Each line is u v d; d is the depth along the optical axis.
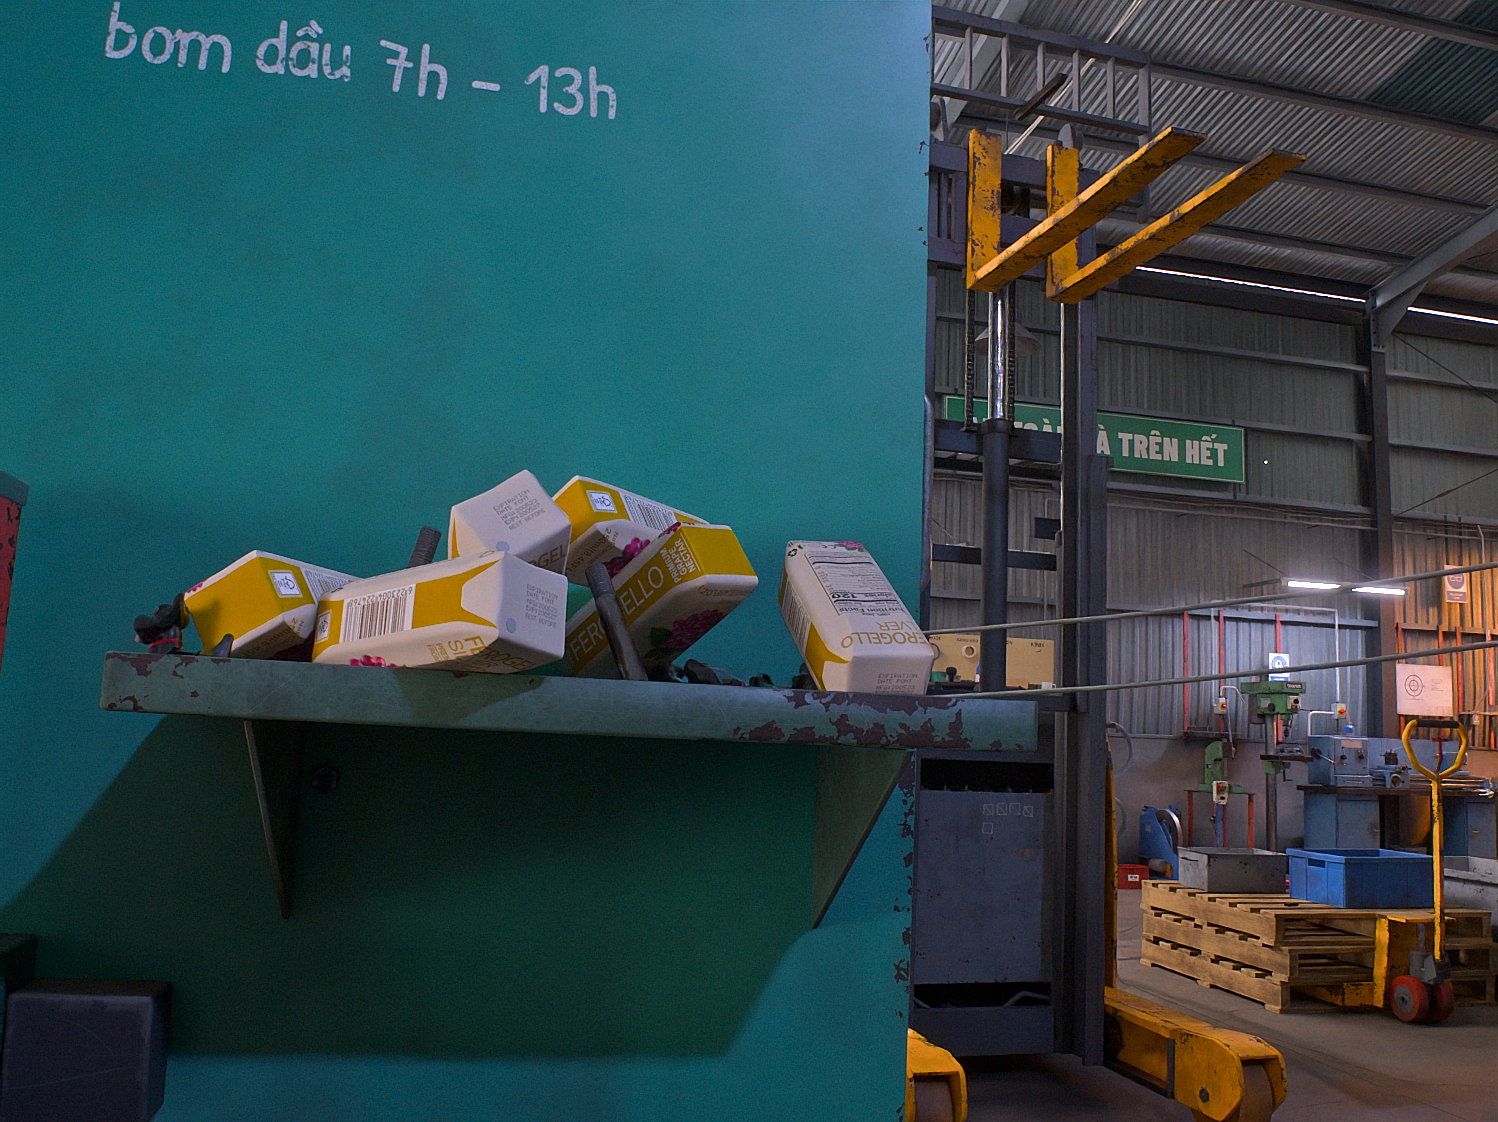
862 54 0.719
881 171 0.711
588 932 0.618
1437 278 10.829
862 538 0.678
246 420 0.617
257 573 0.474
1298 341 10.885
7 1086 0.518
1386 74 8.148
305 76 0.647
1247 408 10.657
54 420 0.597
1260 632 10.401
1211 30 7.804
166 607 0.466
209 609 0.476
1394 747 10.234
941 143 3.848
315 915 0.592
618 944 0.621
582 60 0.681
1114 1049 3.679
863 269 0.700
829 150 0.706
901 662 0.496
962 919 3.875
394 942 0.598
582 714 0.470
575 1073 0.608
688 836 0.636
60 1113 0.521
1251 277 10.754
